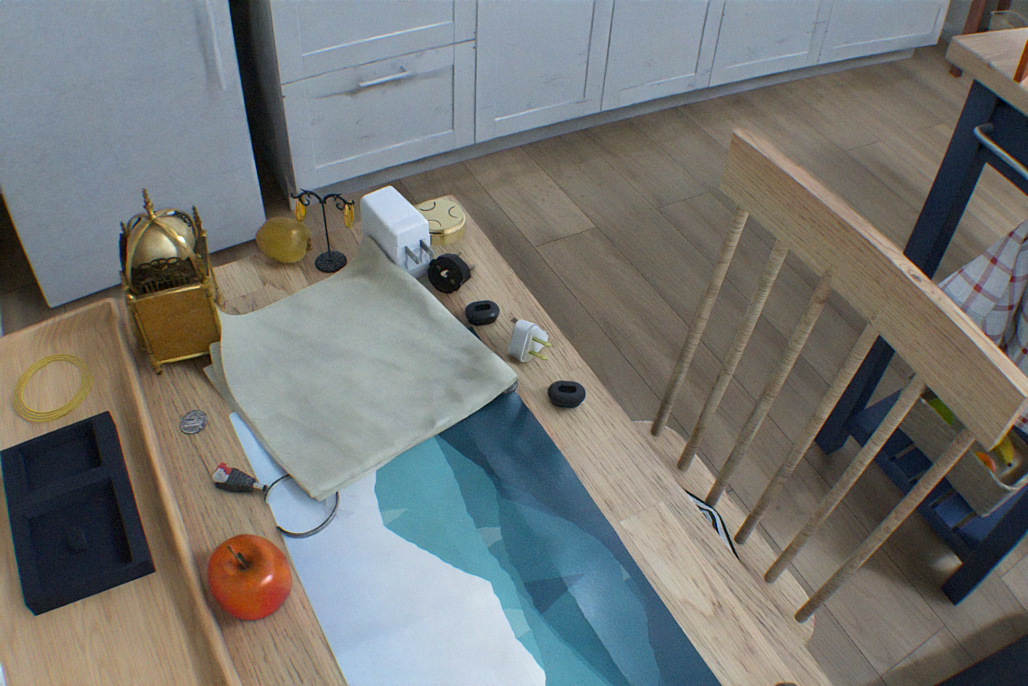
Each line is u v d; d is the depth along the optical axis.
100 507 0.612
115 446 0.636
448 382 0.729
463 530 0.636
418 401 0.714
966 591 1.340
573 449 0.694
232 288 0.804
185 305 0.681
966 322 0.625
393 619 0.581
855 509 1.525
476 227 0.883
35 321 1.752
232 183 1.768
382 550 0.620
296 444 0.676
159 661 0.537
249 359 0.734
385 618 0.581
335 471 0.651
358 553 0.617
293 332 0.762
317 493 0.634
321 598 0.590
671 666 0.566
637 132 2.361
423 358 0.746
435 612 0.585
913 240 1.233
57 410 0.678
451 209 0.870
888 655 1.317
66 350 0.728
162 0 1.399
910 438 1.481
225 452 0.673
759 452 1.611
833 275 0.742
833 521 1.506
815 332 1.845
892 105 2.610
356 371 0.732
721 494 0.978
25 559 0.557
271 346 0.749
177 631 0.554
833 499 0.804
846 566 0.805
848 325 1.867
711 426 1.650
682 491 0.670
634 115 2.419
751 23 2.264
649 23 2.088
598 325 1.825
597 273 1.939
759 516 0.915
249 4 1.739
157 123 1.572
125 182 1.622
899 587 1.409
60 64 1.370
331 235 0.864
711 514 0.969
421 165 2.161
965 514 1.368
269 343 0.751
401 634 0.572
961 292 1.020
